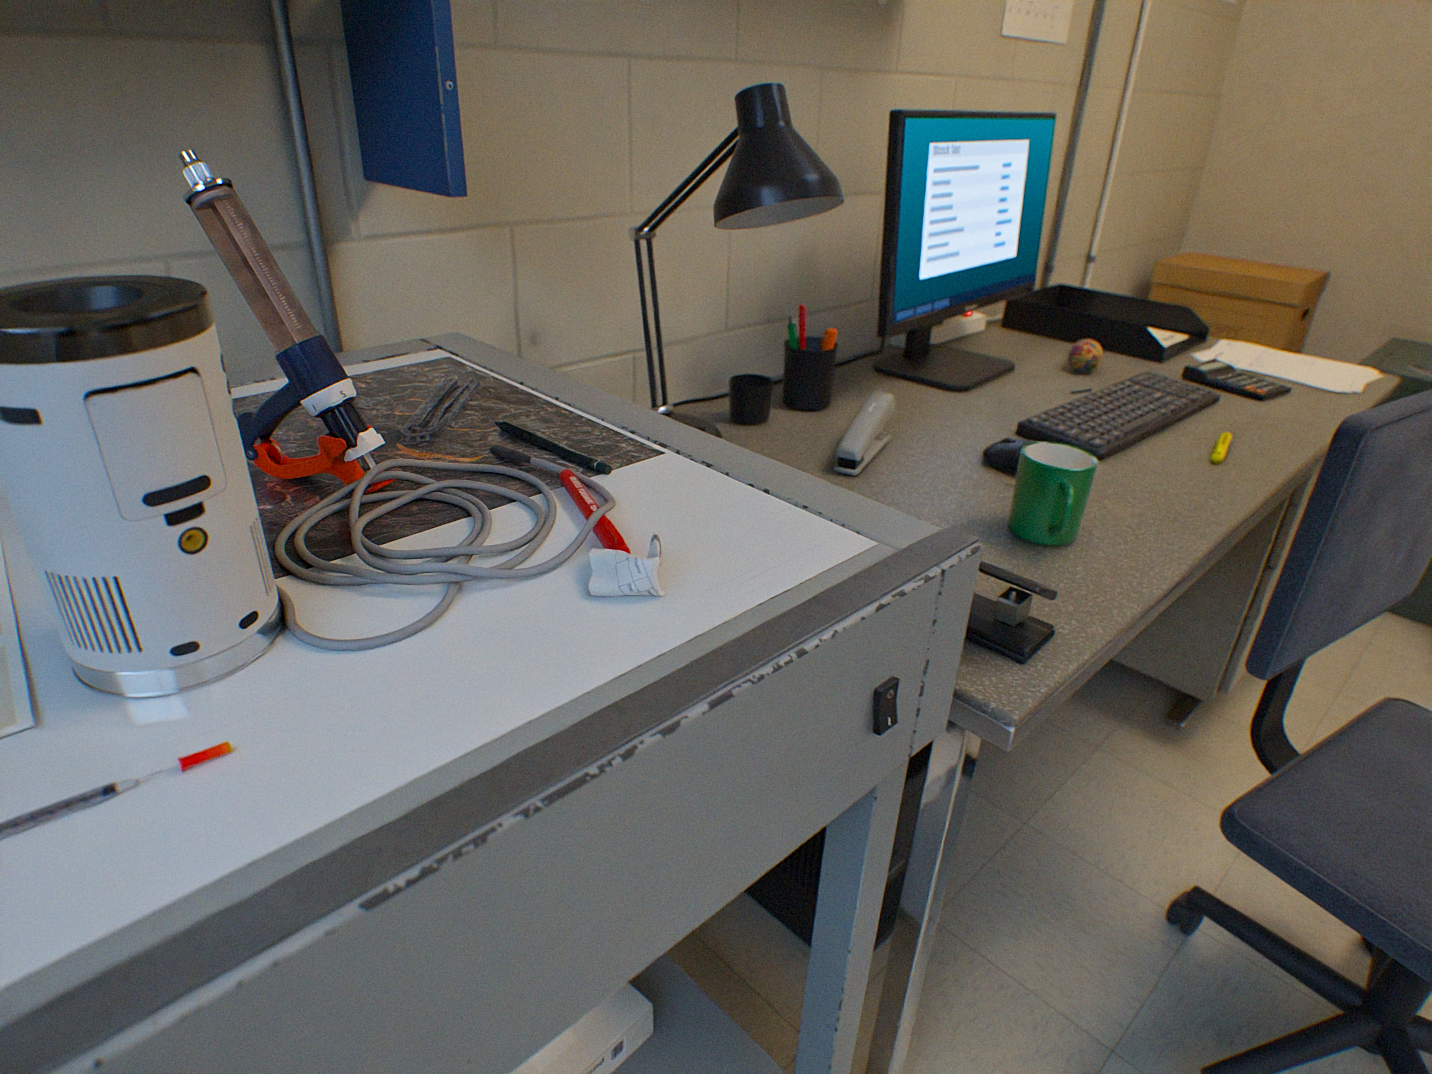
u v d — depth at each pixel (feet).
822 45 4.529
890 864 4.028
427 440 2.325
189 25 2.648
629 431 2.428
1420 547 3.445
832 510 2.005
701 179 3.234
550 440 2.278
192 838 1.099
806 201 3.069
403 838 1.092
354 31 2.897
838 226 5.146
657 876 1.437
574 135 3.720
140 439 1.179
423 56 2.632
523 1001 1.301
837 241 5.189
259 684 1.383
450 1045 1.216
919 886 2.888
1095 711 6.150
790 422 4.231
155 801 1.152
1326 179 8.079
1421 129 7.462
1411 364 7.154
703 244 4.459
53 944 0.955
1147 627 5.725
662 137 4.041
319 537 1.822
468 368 2.909
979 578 2.929
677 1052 3.097
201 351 1.232
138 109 2.637
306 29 2.875
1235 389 4.877
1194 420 4.460
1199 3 7.411
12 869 1.043
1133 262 8.396
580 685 1.408
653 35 3.808
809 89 4.580
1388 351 7.518
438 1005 1.167
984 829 5.131
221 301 2.999
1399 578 3.469
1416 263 7.782
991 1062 3.878
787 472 2.194
